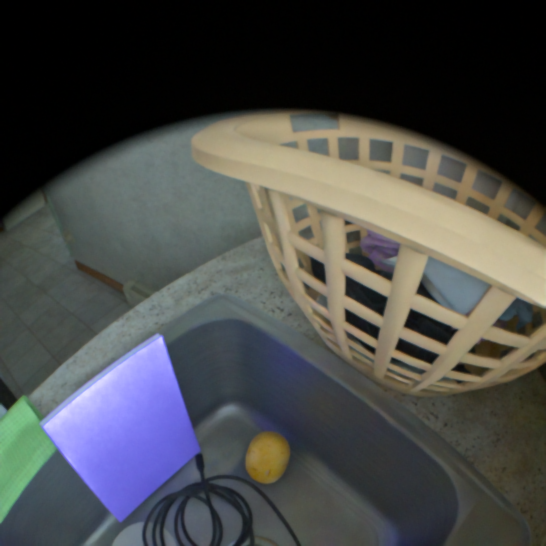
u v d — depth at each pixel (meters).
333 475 0.550
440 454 0.364
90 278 1.744
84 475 0.407
